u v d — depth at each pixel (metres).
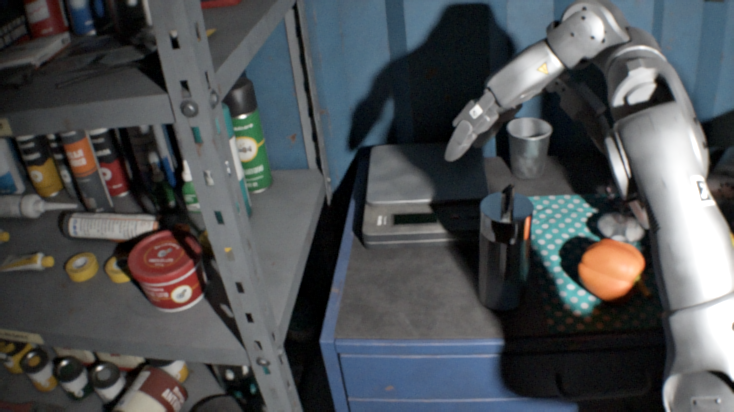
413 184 0.930
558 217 0.890
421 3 0.924
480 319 0.737
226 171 0.606
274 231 0.966
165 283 0.789
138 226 0.939
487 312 0.746
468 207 0.883
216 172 0.596
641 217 0.719
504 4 0.937
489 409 0.782
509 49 0.986
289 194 1.052
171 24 0.509
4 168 1.106
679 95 0.394
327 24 0.979
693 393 0.355
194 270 0.814
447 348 0.717
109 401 1.122
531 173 0.972
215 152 0.583
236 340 0.771
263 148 1.038
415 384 0.764
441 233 0.844
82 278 0.897
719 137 0.982
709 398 0.342
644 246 0.810
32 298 0.871
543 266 0.804
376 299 0.788
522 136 1.001
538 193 0.949
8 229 1.052
